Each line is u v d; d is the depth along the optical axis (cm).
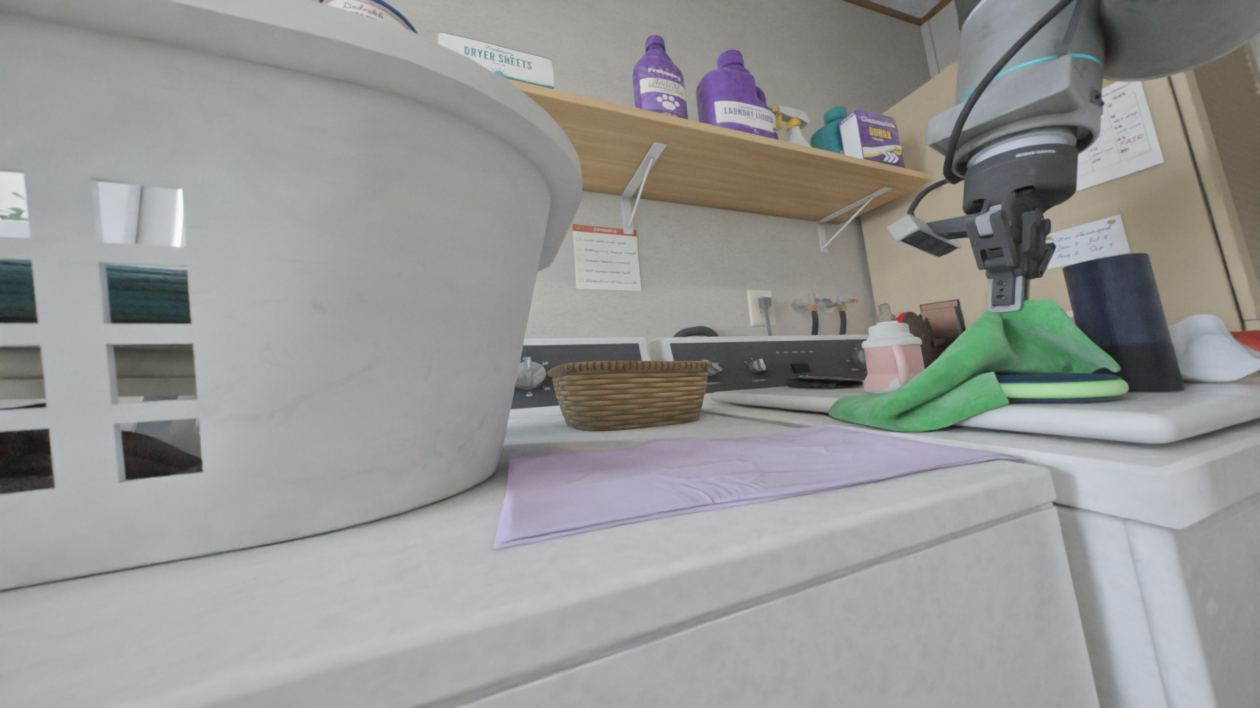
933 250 41.1
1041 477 18.6
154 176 12.5
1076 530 20.6
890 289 108.9
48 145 11.6
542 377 59.8
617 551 12.4
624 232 88.6
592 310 83.2
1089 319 34.2
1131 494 18.7
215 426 13.5
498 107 16.2
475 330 18.7
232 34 12.3
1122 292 32.5
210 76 12.9
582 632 10.1
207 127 13.0
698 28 107.5
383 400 15.9
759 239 103.7
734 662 11.5
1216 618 18.1
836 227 115.6
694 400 43.1
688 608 11.2
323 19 12.7
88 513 12.4
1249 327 56.9
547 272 80.9
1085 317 34.5
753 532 13.3
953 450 22.3
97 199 12.2
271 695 7.8
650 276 89.7
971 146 34.1
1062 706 16.7
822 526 13.6
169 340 12.9
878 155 87.9
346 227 14.7
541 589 10.4
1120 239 68.0
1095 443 23.4
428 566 12.1
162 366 16.7
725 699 11.3
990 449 24.2
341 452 15.1
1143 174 65.6
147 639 9.1
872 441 26.3
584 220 85.8
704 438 32.4
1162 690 18.1
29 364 15.2
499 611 9.6
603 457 25.1
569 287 82.1
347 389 15.1
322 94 14.1
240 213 13.4
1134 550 18.7
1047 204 33.7
